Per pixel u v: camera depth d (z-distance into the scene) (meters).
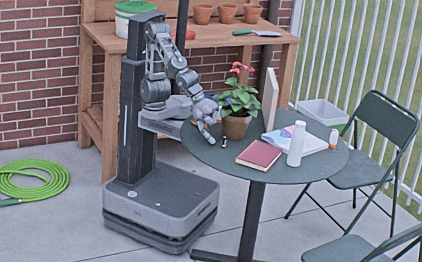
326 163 2.427
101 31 3.303
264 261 2.893
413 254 3.099
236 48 4.197
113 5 3.508
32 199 3.170
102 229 3.034
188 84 2.383
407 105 3.403
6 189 3.221
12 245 2.801
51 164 3.545
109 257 2.830
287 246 3.078
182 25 2.799
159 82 2.589
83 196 3.297
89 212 3.160
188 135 2.525
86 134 3.773
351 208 3.491
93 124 3.539
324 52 4.054
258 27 3.731
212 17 3.987
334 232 3.239
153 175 3.108
